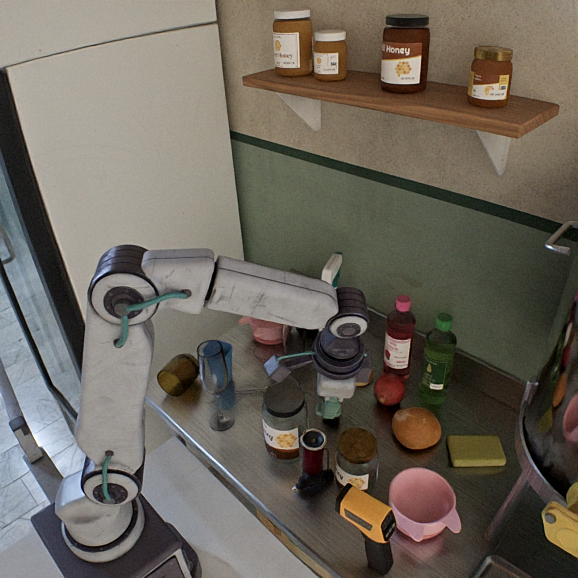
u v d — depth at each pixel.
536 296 0.962
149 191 1.259
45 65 0.967
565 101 0.769
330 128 1.152
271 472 1.000
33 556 0.896
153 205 1.282
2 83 0.919
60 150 1.060
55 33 0.955
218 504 0.991
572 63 0.733
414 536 0.815
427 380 1.089
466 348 1.145
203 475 1.049
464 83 0.882
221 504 0.991
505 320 1.037
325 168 1.217
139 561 0.684
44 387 2.334
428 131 0.977
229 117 1.398
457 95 0.828
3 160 0.987
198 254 0.501
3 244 1.586
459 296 1.095
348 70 1.035
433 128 0.966
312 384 1.196
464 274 1.061
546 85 0.780
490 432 1.053
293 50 0.975
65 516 0.651
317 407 0.727
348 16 0.990
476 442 1.008
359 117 1.080
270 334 1.297
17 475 1.914
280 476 0.992
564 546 0.584
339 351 0.593
